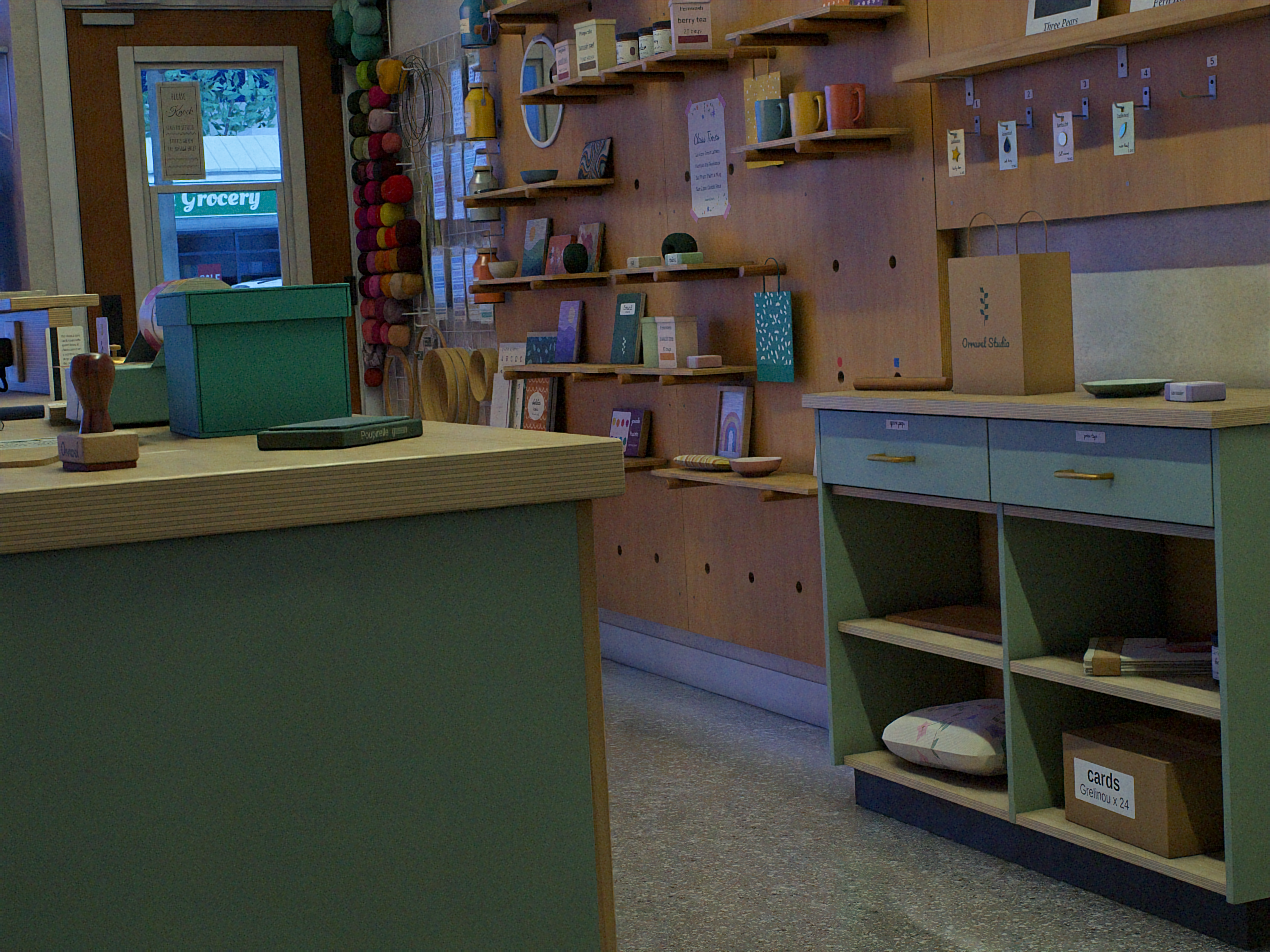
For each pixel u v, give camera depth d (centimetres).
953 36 420.9
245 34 748.6
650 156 548.0
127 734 126.0
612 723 520.4
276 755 129.7
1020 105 402.9
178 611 126.8
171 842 127.4
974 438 370.9
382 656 132.1
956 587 434.0
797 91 477.7
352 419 148.3
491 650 135.0
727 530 526.5
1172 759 340.1
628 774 464.3
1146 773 342.6
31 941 124.4
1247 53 346.1
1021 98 402.4
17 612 123.0
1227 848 319.5
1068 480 347.5
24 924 124.1
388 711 132.4
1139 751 346.9
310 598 130.0
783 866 384.2
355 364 771.0
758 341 496.7
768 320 491.6
